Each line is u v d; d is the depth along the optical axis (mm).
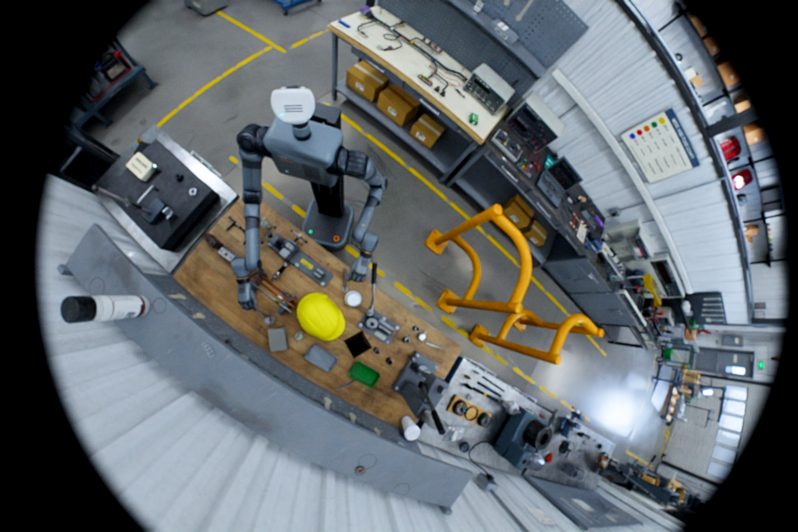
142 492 193
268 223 1054
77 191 649
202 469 323
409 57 1542
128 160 849
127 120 1390
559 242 2733
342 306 1152
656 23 2707
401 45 1527
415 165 2435
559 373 2815
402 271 2225
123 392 317
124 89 1363
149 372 425
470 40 1497
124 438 236
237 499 310
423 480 632
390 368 1192
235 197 1081
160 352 439
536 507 1001
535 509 934
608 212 2051
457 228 1843
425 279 2296
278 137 664
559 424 1582
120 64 1094
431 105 1667
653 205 1646
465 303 1918
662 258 1923
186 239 960
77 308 239
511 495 1019
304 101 508
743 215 4025
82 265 369
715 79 2641
